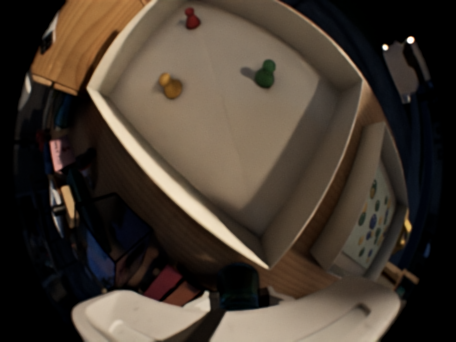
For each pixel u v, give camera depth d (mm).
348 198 122
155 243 148
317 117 134
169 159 141
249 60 135
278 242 106
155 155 129
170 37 137
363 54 790
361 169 117
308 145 136
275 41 133
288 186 138
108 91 135
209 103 138
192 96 138
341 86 121
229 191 140
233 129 138
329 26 804
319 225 141
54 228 1081
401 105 760
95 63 115
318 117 134
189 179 141
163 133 140
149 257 149
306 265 143
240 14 131
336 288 52
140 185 146
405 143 781
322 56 110
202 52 136
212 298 89
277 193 138
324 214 140
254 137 138
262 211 139
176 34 136
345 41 801
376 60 772
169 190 96
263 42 134
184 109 139
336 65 103
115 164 147
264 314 54
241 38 134
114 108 131
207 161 140
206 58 136
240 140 138
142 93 140
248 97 136
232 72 136
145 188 146
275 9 95
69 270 1123
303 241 142
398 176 100
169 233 146
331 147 108
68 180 124
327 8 783
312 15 808
